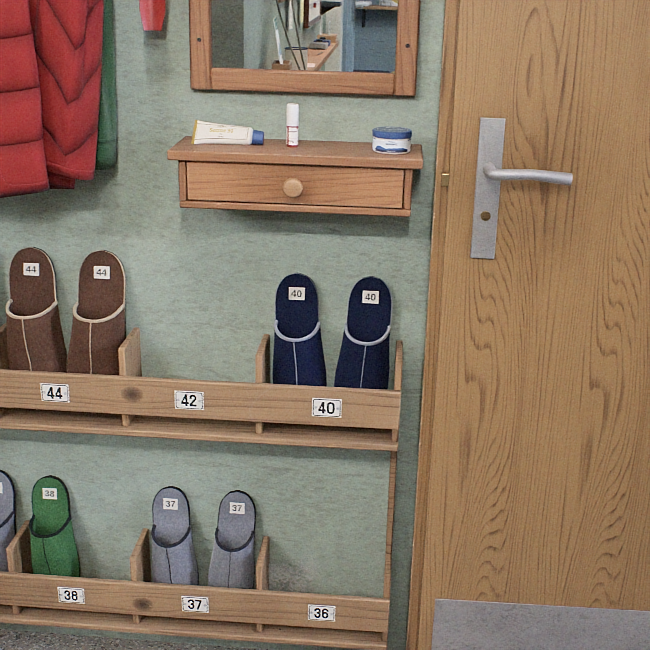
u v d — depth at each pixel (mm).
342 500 1923
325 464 1900
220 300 1804
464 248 1604
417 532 1812
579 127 1525
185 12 1637
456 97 1524
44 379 1752
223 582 1923
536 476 1731
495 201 1570
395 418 1725
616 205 1561
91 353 1765
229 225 1755
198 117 1695
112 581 1891
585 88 1504
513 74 1506
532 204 1571
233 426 1799
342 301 1786
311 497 1926
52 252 1798
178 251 1778
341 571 1978
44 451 1938
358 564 1970
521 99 1517
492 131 1533
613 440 1697
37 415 1821
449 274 1620
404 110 1664
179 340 1837
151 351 1848
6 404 1775
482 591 1818
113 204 1758
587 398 1674
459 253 1607
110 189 1749
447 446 1725
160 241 1775
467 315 1641
